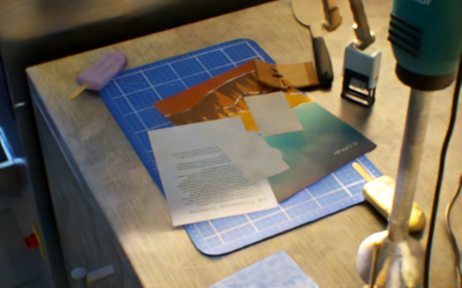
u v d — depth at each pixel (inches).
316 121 50.57
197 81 53.94
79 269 46.44
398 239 39.54
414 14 30.71
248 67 55.02
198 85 53.50
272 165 47.45
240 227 43.74
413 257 39.98
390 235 39.64
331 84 53.75
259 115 50.98
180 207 44.90
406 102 52.20
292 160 47.77
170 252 42.57
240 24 59.49
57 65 55.70
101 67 53.83
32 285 86.05
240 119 50.71
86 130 50.32
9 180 73.13
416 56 31.44
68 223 58.65
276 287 40.11
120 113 51.39
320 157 47.91
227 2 62.62
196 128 50.11
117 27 59.40
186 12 61.42
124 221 44.32
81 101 52.58
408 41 31.46
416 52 31.58
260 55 56.20
